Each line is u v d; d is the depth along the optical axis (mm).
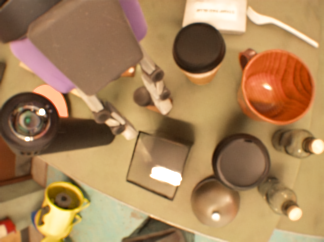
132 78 313
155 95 142
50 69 65
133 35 58
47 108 130
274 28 243
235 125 260
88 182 336
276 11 241
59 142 189
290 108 186
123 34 55
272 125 243
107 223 1404
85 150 340
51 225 1141
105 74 63
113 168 319
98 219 1433
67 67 52
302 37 222
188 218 275
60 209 1102
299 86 174
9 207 1197
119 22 51
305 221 225
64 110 344
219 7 255
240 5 245
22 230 1665
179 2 292
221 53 170
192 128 279
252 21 254
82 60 53
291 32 228
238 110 259
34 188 1568
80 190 1497
